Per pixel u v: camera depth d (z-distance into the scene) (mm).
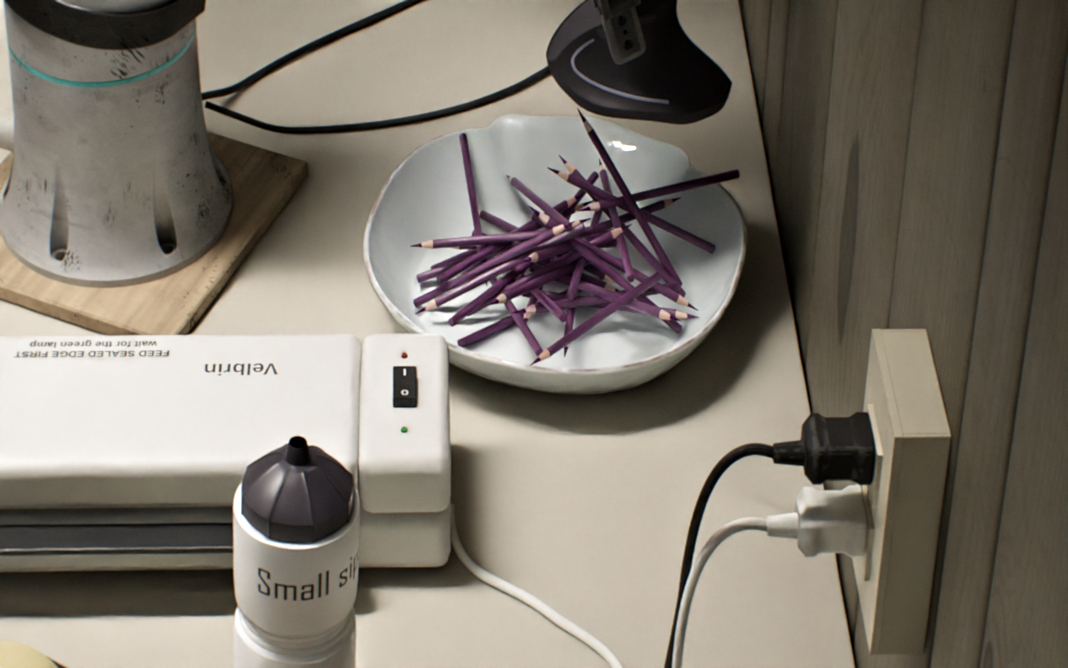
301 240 1710
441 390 1479
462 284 1628
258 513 1197
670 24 1605
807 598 1472
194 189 1669
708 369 1621
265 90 1840
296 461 1202
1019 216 1044
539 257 1602
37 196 1648
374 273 1619
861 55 1417
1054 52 985
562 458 1556
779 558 1496
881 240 1359
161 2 1587
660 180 1707
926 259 1237
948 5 1182
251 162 1754
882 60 1353
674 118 1596
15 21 1595
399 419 1458
